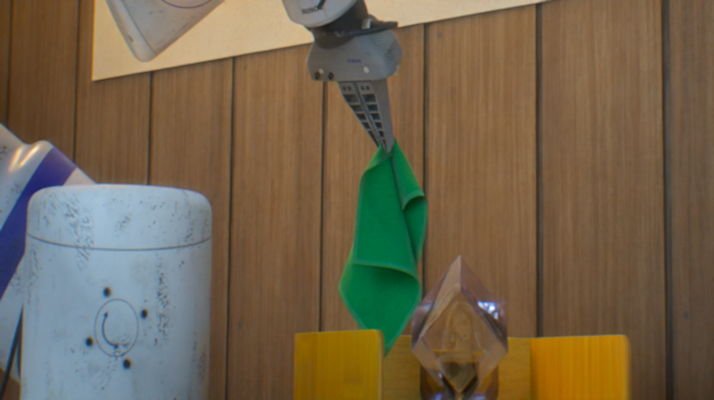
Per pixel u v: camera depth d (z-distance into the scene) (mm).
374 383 1726
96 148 2820
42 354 1346
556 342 2010
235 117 2609
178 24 1604
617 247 2113
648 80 2109
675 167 2070
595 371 1935
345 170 2437
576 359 1970
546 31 2223
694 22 2074
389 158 1804
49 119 2914
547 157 2200
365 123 1792
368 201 1773
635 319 2085
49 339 1343
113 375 1329
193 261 1383
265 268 2524
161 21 1589
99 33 2843
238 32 2615
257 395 2507
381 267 1794
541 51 2230
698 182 2046
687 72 2073
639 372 2073
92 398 1325
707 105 2049
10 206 1499
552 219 2184
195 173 2650
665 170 2083
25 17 2991
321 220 2460
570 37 2196
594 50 2168
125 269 1342
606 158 2138
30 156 1533
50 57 2930
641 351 2074
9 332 1503
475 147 2282
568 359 1985
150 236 1353
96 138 2823
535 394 2042
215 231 2605
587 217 2148
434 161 2327
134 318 1339
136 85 2768
